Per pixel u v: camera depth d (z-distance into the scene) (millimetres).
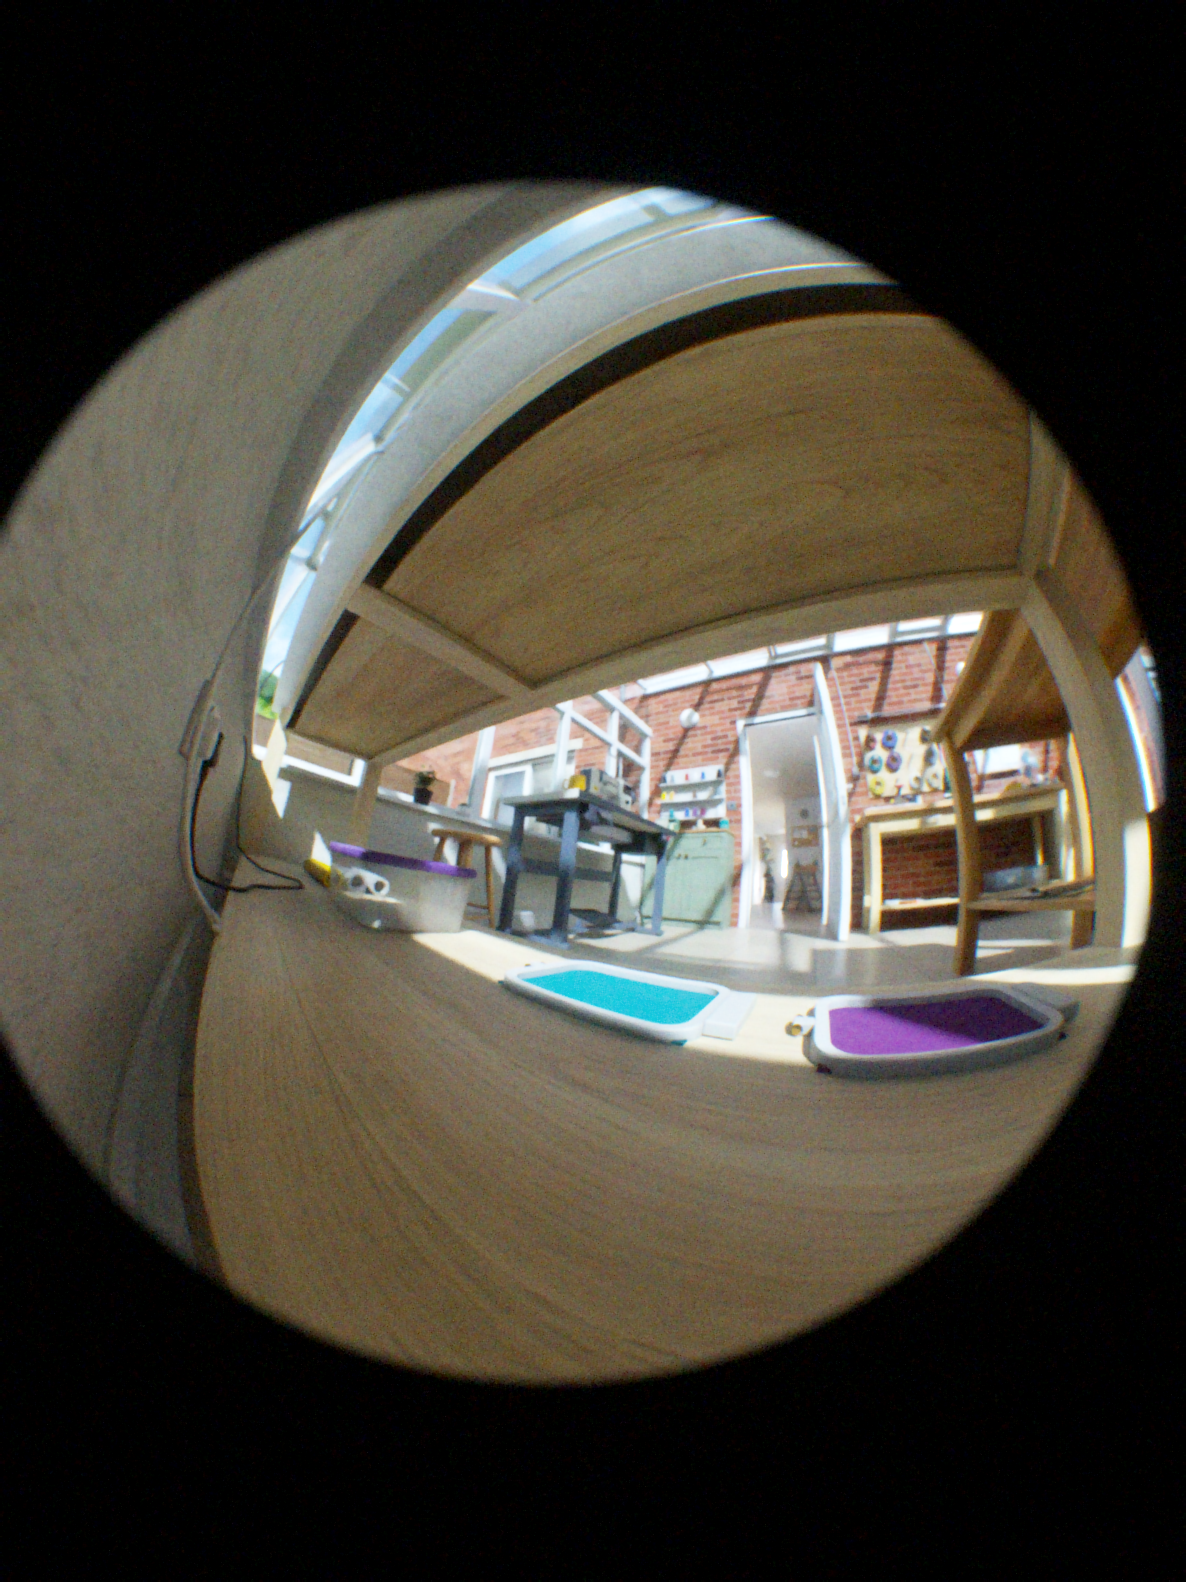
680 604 405
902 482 126
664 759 3718
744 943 1809
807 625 355
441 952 379
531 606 449
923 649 1906
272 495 150
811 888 5526
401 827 1513
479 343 518
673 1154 74
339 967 237
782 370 89
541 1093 122
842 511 198
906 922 1654
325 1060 105
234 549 150
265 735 3975
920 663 1932
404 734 976
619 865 2562
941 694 1756
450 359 456
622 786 2255
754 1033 182
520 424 238
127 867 119
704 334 100
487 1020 206
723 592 366
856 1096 75
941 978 506
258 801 917
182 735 215
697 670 3663
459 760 6655
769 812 7577
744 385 119
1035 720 378
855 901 2035
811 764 4531
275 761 977
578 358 127
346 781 1445
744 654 3346
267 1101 60
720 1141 76
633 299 78
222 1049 73
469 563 376
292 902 428
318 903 485
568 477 253
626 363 154
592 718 4621
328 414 102
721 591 366
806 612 335
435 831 1349
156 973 165
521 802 1819
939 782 1686
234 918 249
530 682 642
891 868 1886
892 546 202
